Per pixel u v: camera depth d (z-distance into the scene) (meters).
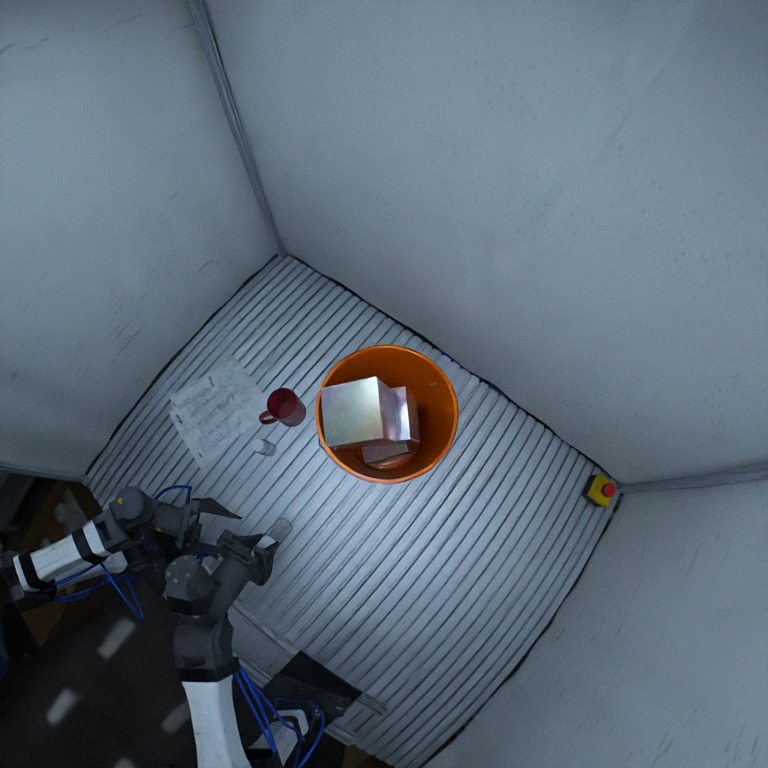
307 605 0.690
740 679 0.179
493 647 0.640
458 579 0.702
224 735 0.236
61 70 0.231
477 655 0.626
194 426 0.836
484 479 0.788
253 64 0.405
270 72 0.405
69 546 0.363
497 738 0.438
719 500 0.412
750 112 0.118
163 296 0.746
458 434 0.841
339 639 0.649
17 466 0.514
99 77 0.283
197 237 0.724
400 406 0.607
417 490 0.793
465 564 0.715
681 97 0.150
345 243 0.782
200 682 0.273
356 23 0.266
